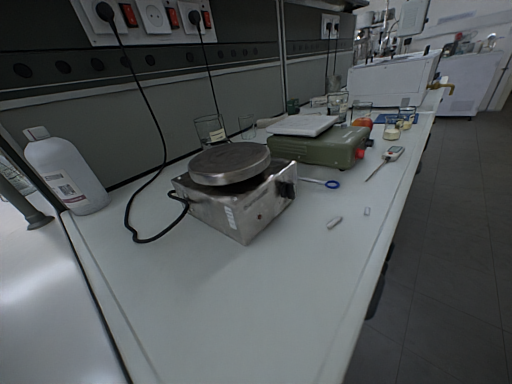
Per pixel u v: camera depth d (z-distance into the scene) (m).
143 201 0.540
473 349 0.842
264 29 0.941
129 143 0.639
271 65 1.039
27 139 0.474
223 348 0.219
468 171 1.936
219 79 0.830
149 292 0.294
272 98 1.121
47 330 0.268
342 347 0.202
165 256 0.352
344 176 0.493
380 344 0.904
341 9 1.602
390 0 3.361
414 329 0.932
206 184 0.328
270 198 0.351
